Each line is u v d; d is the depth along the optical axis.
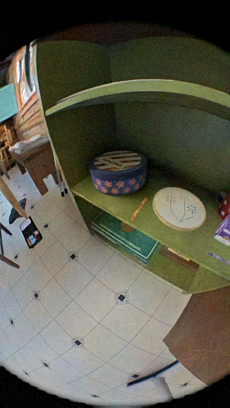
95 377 0.143
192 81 0.140
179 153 0.350
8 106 0.568
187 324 0.260
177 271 0.450
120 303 0.439
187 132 0.280
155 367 0.186
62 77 0.145
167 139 0.342
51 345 0.256
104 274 0.533
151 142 0.388
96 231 0.613
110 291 0.478
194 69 0.099
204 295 0.312
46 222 0.759
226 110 0.058
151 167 0.462
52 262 0.572
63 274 0.531
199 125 0.238
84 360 0.225
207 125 0.221
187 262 0.431
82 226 0.722
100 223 0.579
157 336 0.314
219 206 0.289
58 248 0.629
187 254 0.231
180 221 0.276
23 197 0.994
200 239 0.249
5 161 1.597
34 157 0.727
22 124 1.061
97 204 0.347
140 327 0.356
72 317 0.387
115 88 0.093
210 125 0.215
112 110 0.356
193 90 0.054
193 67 0.094
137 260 0.503
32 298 0.422
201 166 0.326
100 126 0.364
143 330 0.344
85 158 0.394
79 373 0.150
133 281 0.503
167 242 0.254
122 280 0.510
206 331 0.151
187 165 0.361
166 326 0.342
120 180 0.316
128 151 0.398
